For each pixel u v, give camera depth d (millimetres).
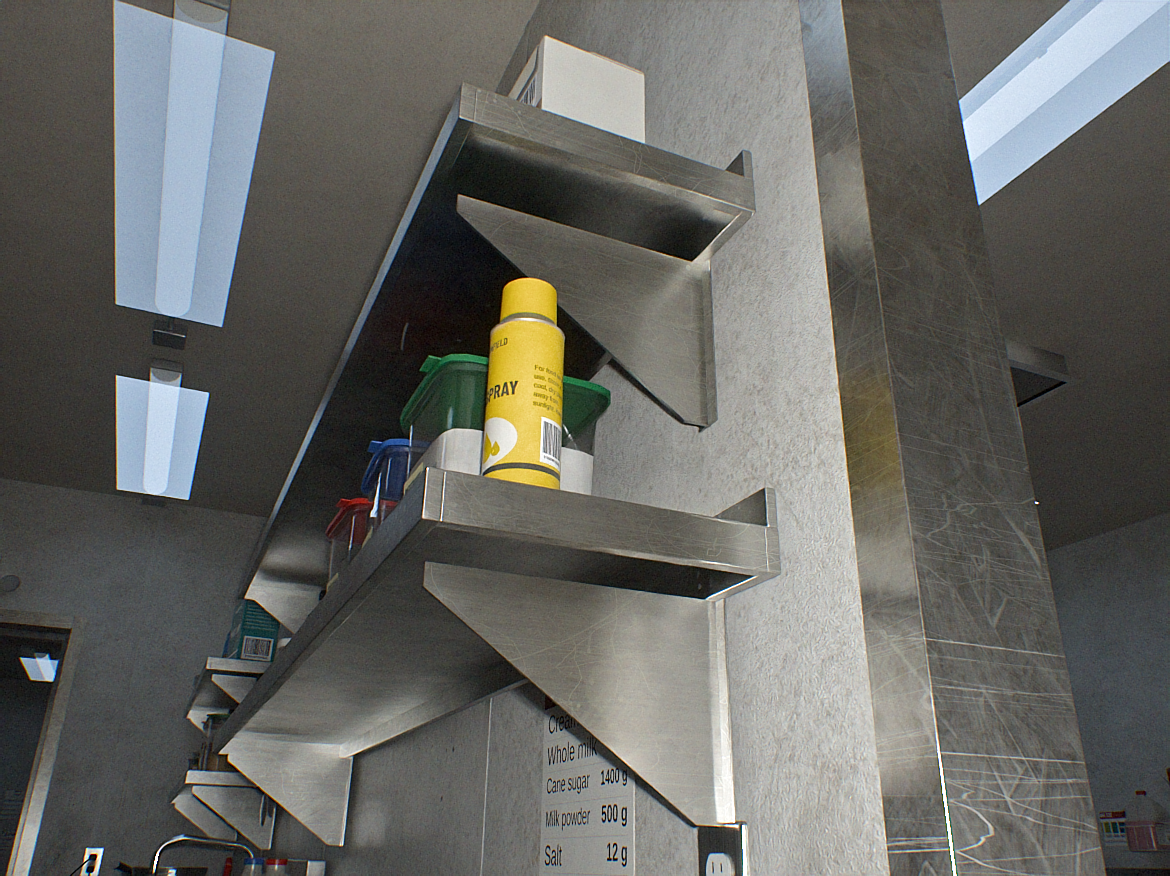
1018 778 610
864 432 715
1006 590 669
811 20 900
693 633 823
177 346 3130
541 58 903
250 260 2746
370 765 2035
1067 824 613
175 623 4448
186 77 2002
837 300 778
